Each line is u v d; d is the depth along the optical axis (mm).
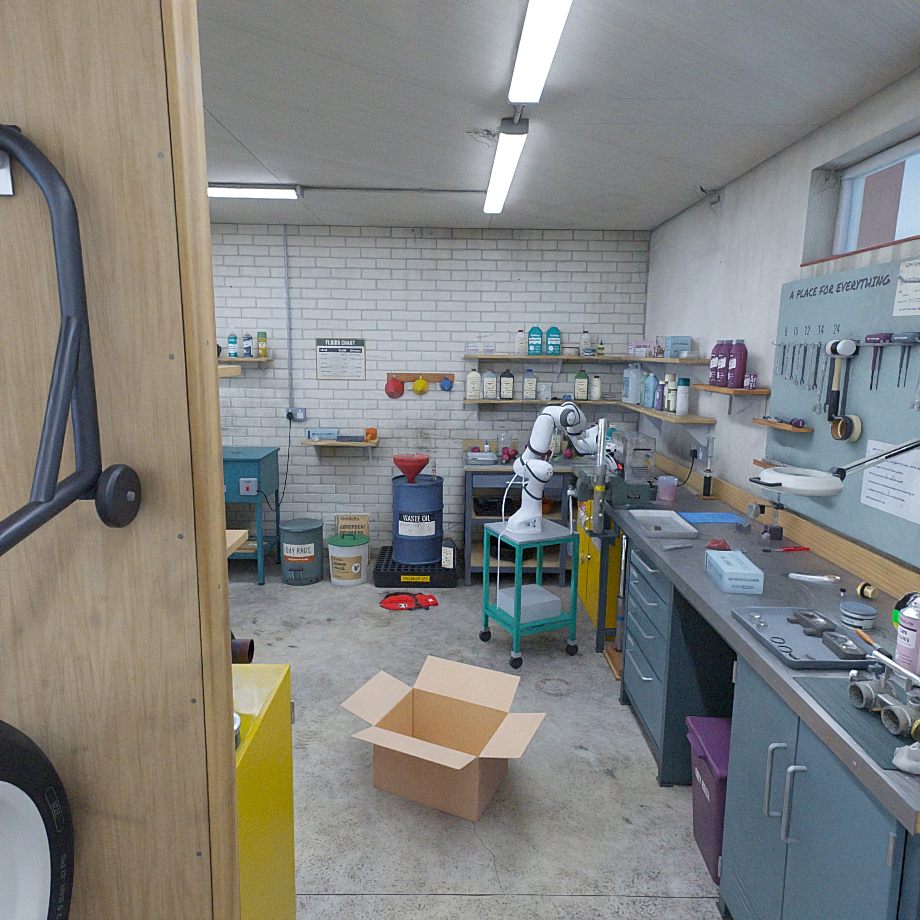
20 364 932
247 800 1275
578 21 1802
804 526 2625
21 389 938
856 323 2305
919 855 1165
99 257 908
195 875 1072
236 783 1207
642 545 2700
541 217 4402
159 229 903
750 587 2099
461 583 4685
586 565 4115
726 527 2897
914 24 1828
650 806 2433
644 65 2070
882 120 2254
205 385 965
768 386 3001
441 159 3094
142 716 1025
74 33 862
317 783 2531
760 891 1700
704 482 3458
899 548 2075
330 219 4579
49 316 921
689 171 3262
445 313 4912
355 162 3169
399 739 2354
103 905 1079
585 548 4178
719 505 3311
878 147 2398
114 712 1023
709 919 1967
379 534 5196
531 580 4766
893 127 2198
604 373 5002
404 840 2247
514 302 4905
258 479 4468
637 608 2876
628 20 1795
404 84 2234
